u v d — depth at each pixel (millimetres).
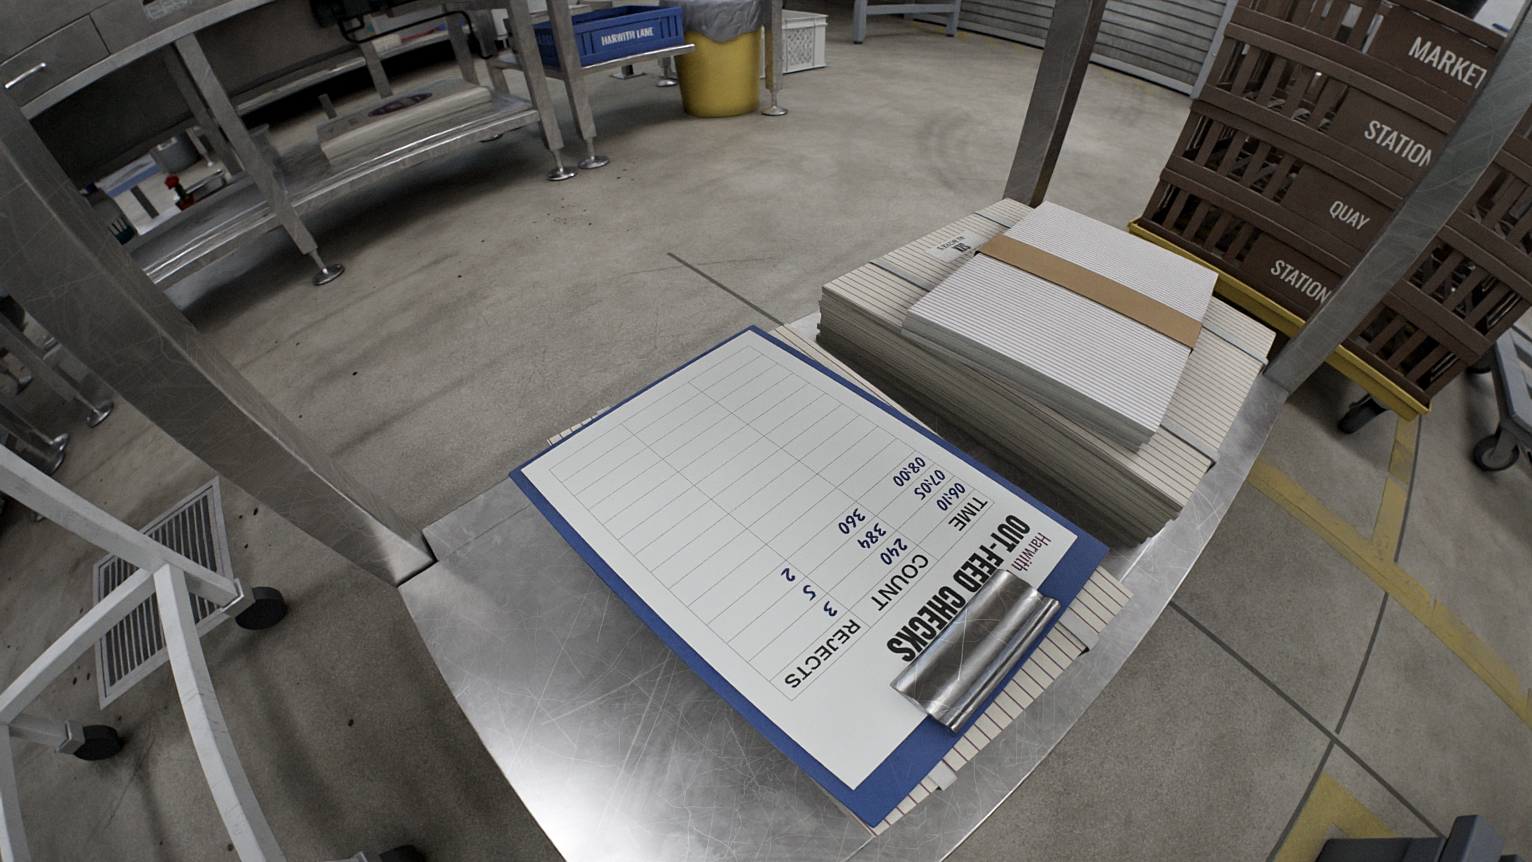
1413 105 391
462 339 903
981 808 275
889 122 1559
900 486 343
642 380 828
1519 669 462
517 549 382
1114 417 345
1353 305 383
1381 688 492
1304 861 383
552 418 783
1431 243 472
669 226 1120
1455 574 579
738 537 322
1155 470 342
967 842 447
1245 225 694
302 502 264
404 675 544
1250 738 482
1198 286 440
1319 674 517
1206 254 777
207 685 351
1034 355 372
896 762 244
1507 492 671
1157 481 336
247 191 979
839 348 501
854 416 378
